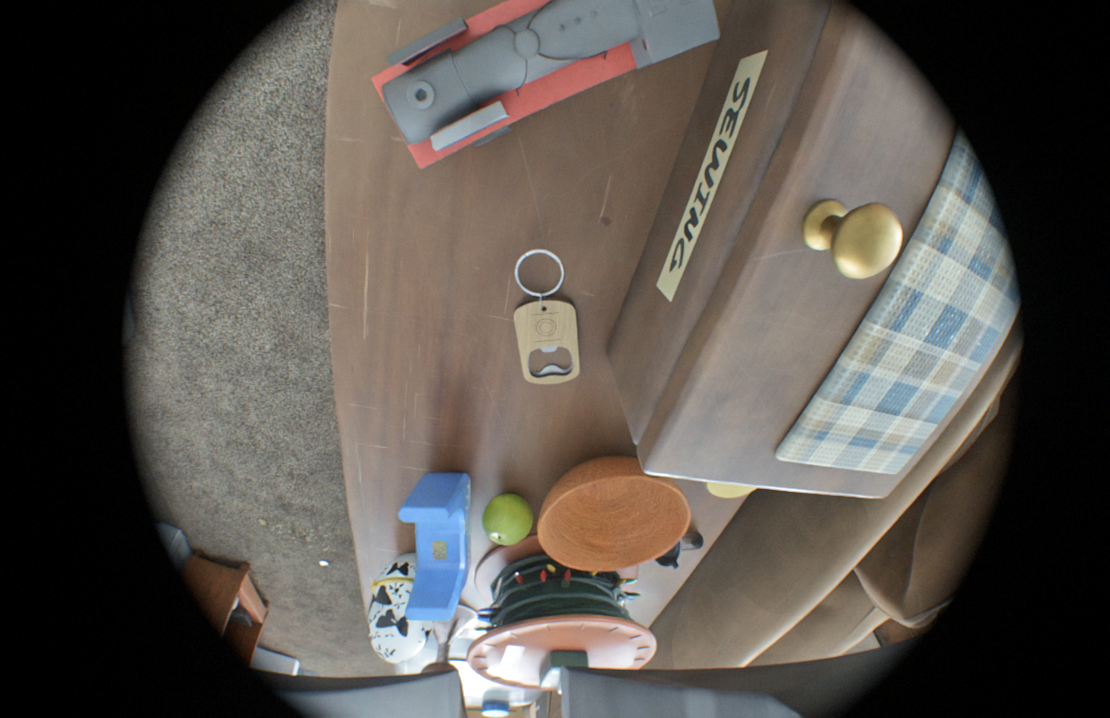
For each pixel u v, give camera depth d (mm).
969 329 146
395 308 247
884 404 163
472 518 359
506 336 264
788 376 156
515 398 291
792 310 140
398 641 305
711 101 180
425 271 236
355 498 335
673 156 214
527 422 304
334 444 1277
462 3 168
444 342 263
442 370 274
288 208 882
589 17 130
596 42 138
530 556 388
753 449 177
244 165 819
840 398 158
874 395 159
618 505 348
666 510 326
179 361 1061
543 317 251
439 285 242
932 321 142
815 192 118
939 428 185
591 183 218
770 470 186
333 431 1252
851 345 147
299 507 1432
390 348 261
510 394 289
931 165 115
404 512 245
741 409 163
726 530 523
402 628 311
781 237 126
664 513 328
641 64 153
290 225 910
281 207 885
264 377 1117
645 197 224
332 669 2324
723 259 149
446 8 168
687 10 126
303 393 1166
